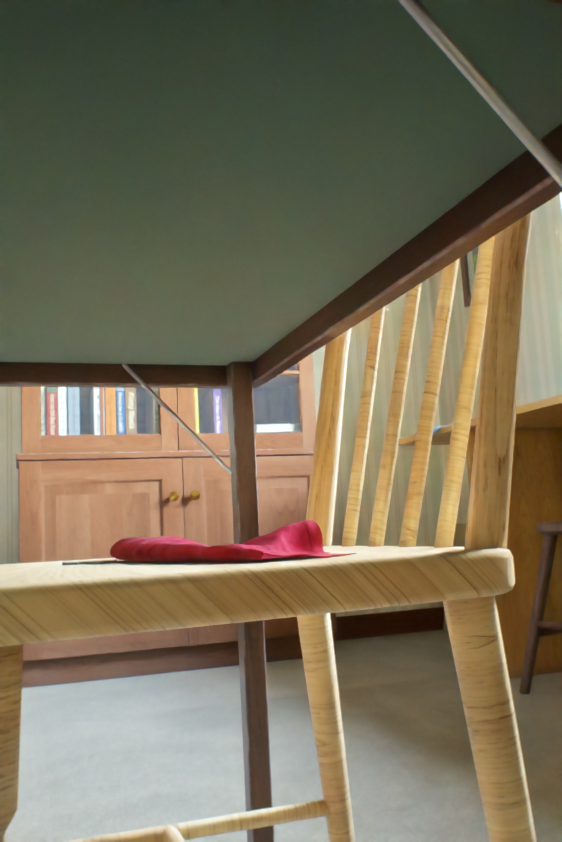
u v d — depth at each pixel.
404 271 0.659
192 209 0.563
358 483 0.824
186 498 2.737
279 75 0.401
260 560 0.536
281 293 0.777
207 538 2.748
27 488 2.574
